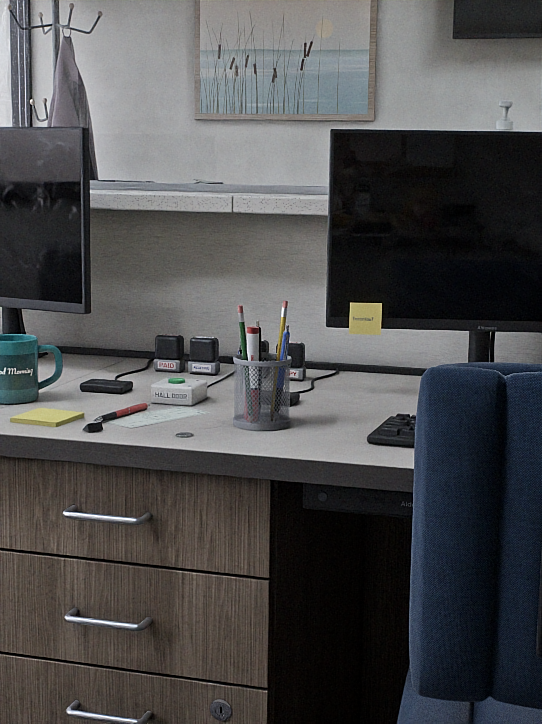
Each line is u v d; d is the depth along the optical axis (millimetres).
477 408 1238
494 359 2119
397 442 1611
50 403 1861
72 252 2024
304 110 4868
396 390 2007
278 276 2203
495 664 1312
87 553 1681
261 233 2199
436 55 4717
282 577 1661
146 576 1661
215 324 2251
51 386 1997
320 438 1657
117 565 1671
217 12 4902
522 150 1852
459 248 1884
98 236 2287
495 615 1300
